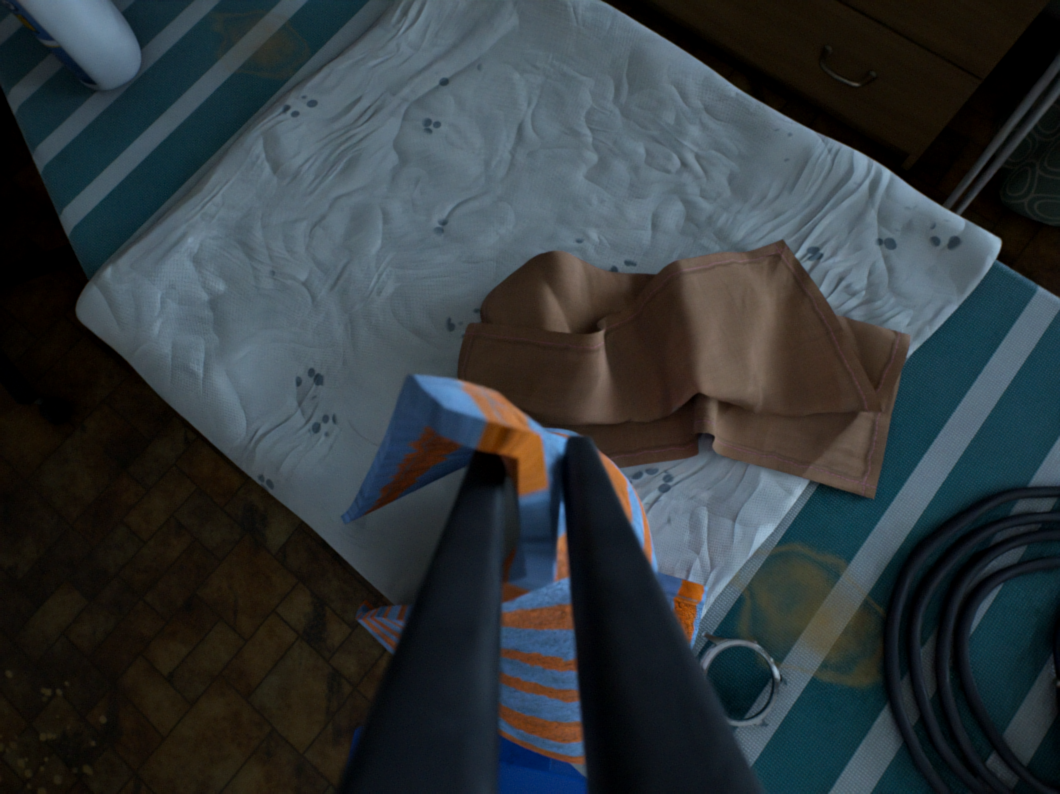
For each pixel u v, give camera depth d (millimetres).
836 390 355
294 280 405
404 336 392
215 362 389
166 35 459
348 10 456
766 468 361
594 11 439
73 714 1207
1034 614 339
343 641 1215
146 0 468
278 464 371
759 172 406
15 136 1532
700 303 353
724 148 413
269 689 1201
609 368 357
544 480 84
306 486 365
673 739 54
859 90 1292
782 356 370
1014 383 369
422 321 394
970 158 1395
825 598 346
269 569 1255
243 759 1174
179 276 408
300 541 1265
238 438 379
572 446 92
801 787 324
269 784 1162
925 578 346
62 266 1345
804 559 351
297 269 407
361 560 357
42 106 449
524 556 90
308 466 369
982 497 354
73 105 448
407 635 62
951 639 338
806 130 411
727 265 374
